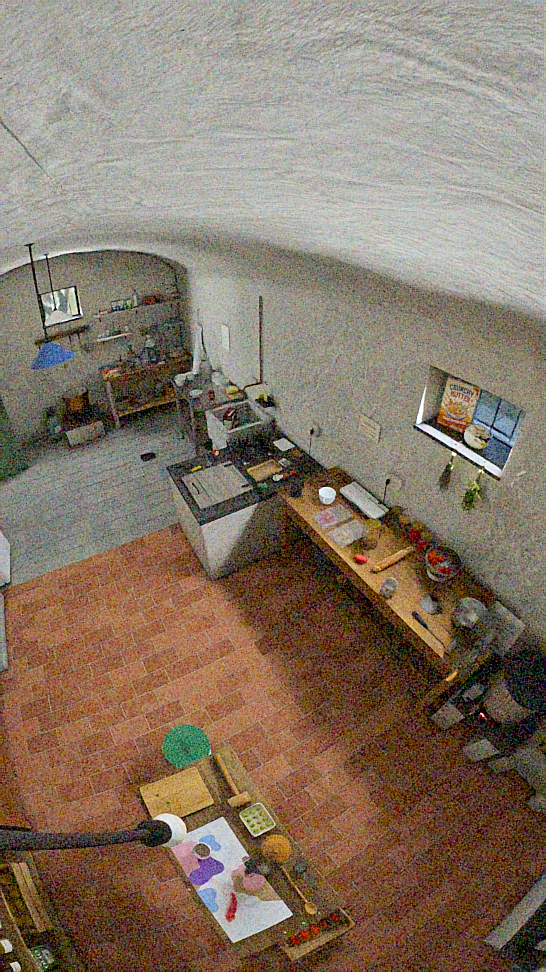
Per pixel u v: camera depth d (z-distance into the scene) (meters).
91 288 4.128
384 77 0.157
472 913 0.760
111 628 2.470
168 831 0.309
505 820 1.240
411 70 0.137
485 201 0.398
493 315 1.217
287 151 0.368
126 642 2.387
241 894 0.702
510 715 1.367
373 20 0.090
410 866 1.126
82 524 3.389
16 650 2.152
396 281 1.493
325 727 1.947
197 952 0.665
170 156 0.383
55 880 0.858
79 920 0.675
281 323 2.862
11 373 4.035
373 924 0.833
